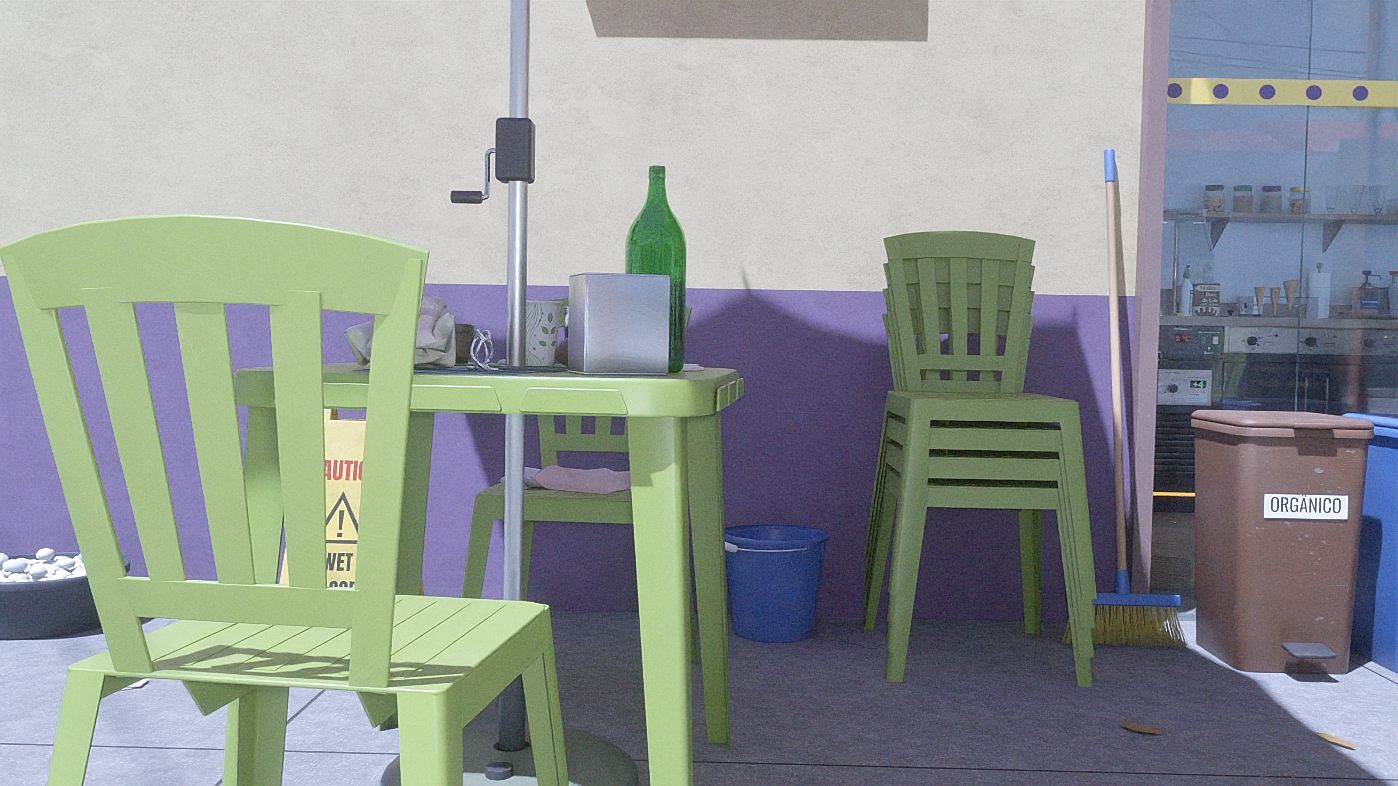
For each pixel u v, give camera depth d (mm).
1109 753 2276
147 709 2431
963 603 3342
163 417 3368
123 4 3319
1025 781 2123
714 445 2244
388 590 1087
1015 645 3075
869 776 2133
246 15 3313
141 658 1144
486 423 3349
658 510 1632
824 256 3308
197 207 3339
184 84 3325
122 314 1048
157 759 2151
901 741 2322
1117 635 3052
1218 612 2973
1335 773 2191
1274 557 2837
